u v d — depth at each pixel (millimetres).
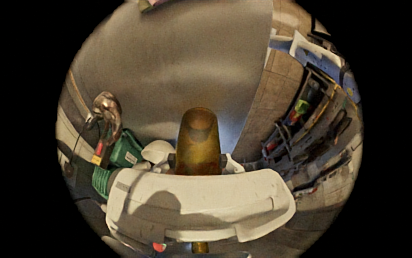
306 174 1085
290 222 817
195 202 65
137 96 166
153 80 146
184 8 51
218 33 92
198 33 91
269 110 1334
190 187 78
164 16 56
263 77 919
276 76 880
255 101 1209
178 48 108
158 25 67
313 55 112
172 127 256
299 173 1288
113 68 97
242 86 169
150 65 121
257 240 1118
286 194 61
